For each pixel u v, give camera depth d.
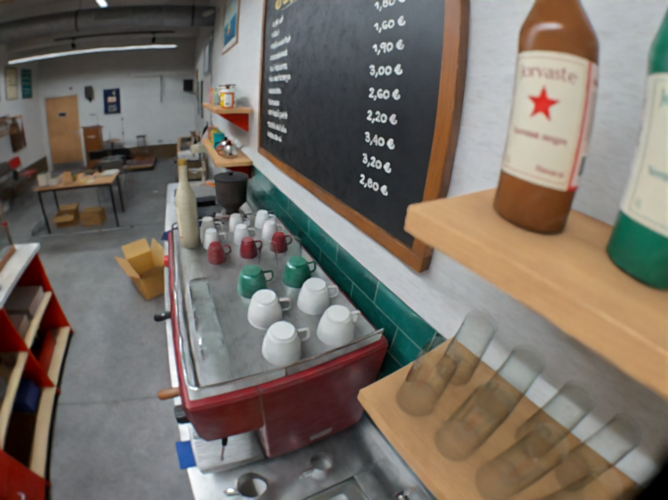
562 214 0.183
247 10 1.594
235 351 0.508
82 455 0.831
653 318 0.078
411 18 0.454
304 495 0.491
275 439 0.517
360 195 0.676
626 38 0.166
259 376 0.429
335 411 0.579
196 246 0.873
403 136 0.524
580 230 0.201
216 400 0.397
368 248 0.703
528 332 0.318
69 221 3.349
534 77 0.176
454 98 0.397
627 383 0.157
